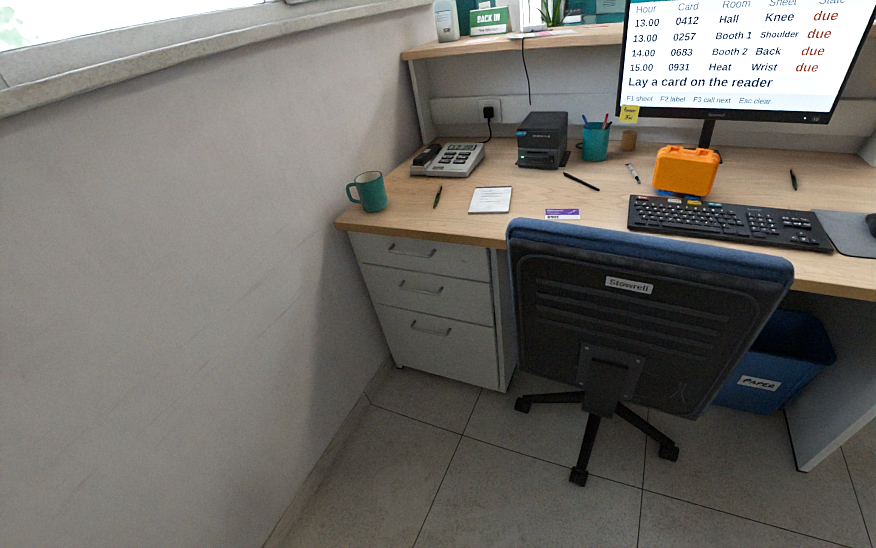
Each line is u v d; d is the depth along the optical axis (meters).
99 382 0.591
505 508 1.073
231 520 0.895
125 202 0.590
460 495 1.124
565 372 0.798
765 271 0.461
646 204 0.847
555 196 0.981
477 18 1.264
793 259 0.663
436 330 1.240
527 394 1.369
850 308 0.892
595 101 1.156
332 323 1.170
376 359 1.446
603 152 1.095
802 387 1.015
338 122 1.040
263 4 0.833
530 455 1.189
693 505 0.984
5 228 0.454
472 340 1.196
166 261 0.672
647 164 1.059
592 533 0.980
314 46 0.903
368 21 1.067
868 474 0.943
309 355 1.093
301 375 1.073
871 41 0.799
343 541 1.061
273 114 0.836
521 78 1.235
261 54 0.773
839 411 0.864
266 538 1.019
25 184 0.465
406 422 1.355
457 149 1.237
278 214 0.907
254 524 0.970
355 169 1.148
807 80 0.784
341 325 1.214
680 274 0.499
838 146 0.964
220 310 0.799
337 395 1.249
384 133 1.251
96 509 0.604
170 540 0.744
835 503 0.909
